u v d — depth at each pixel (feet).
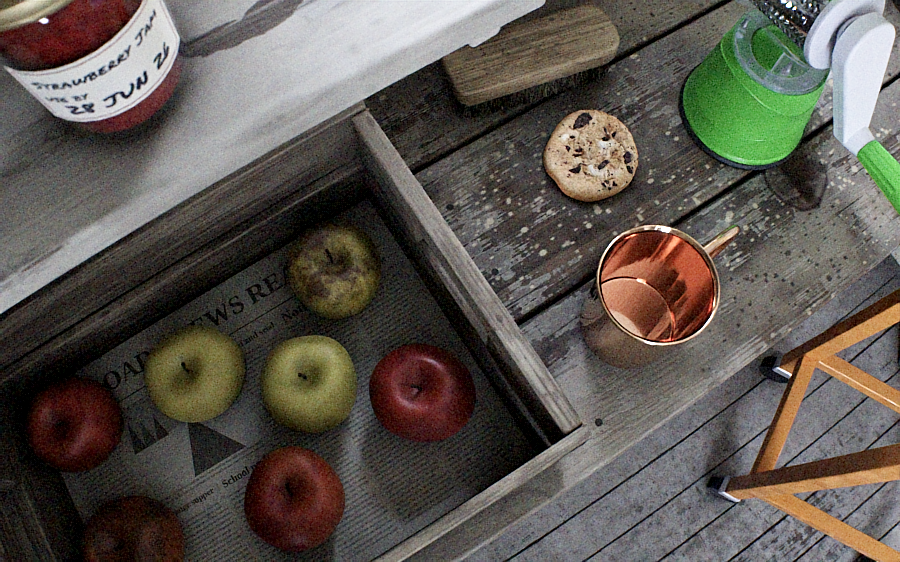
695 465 4.606
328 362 1.693
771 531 4.457
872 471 2.630
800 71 1.800
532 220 2.032
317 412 1.662
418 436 1.659
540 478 1.815
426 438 1.664
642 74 2.178
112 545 1.578
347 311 1.795
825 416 4.679
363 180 1.951
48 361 1.772
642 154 2.092
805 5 1.538
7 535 1.403
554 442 1.566
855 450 4.600
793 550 4.412
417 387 1.653
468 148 2.106
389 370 1.676
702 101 2.009
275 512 1.567
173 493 1.785
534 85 2.051
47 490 1.696
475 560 4.456
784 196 2.044
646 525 4.497
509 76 2.002
